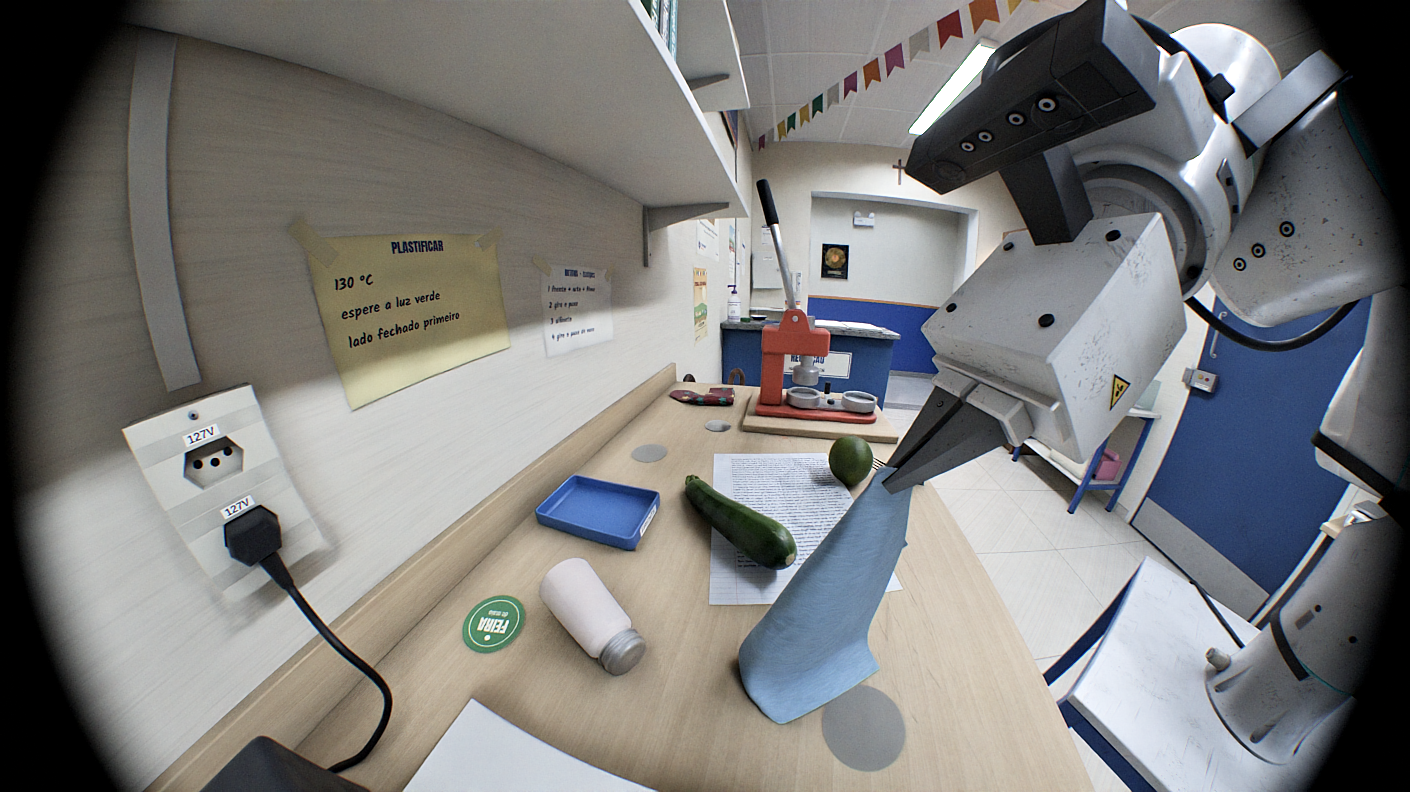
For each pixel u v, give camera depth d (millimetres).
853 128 2074
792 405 688
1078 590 832
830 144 2395
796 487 448
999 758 101
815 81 1520
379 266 177
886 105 1644
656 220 664
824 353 616
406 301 208
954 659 183
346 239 144
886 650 206
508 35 120
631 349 687
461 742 98
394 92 130
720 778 128
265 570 77
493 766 92
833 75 1428
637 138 312
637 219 639
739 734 156
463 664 176
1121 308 59
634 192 529
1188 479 704
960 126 87
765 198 557
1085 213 75
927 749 124
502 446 345
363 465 178
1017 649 171
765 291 3033
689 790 120
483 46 122
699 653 219
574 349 481
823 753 138
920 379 4225
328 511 144
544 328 406
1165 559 738
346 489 161
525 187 323
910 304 3988
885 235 3763
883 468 135
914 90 1393
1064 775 70
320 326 138
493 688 165
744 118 1957
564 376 464
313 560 126
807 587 158
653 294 776
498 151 268
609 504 404
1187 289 58
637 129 289
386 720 105
